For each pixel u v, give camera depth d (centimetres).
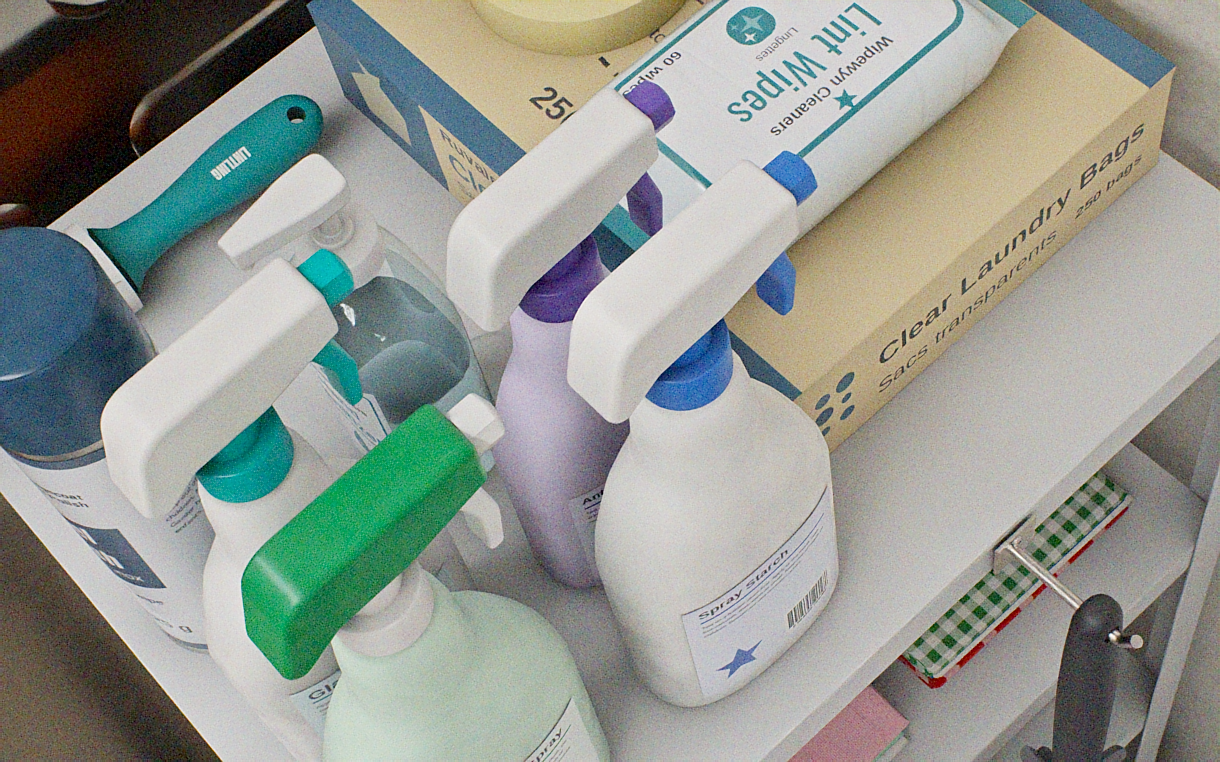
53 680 133.0
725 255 58.6
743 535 69.2
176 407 58.7
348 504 56.2
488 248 63.4
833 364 79.0
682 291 58.3
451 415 57.4
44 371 64.2
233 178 92.7
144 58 102.5
